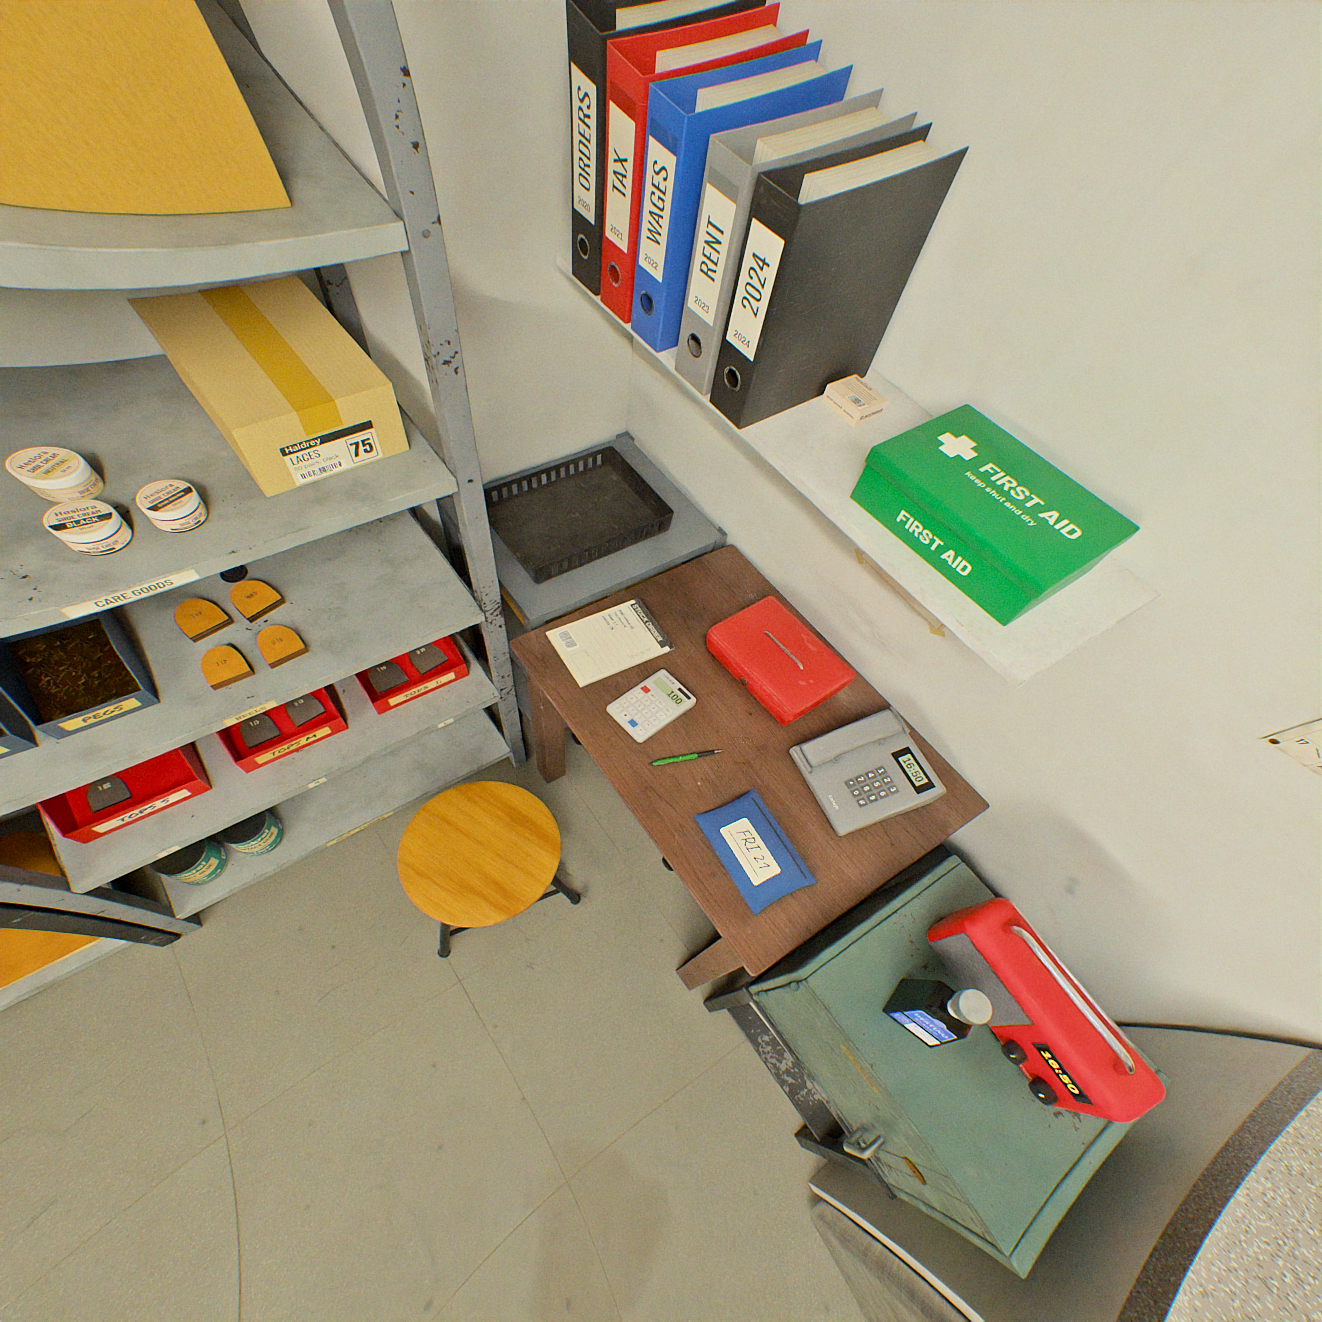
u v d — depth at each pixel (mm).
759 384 918
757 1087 1690
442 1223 1516
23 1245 1509
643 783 1282
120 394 1020
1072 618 855
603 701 1363
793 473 944
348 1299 1471
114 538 865
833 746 1285
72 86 593
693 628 1479
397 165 660
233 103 626
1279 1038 1125
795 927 1176
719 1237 1548
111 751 1106
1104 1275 943
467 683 1631
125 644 1163
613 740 1321
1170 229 735
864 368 1046
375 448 988
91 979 1685
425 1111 1600
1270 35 679
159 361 1065
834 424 1002
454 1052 1664
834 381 1024
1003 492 832
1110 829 1147
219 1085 1599
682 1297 1504
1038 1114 977
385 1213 1518
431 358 838
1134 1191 1004
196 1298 1474
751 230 785
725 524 1635
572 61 904
